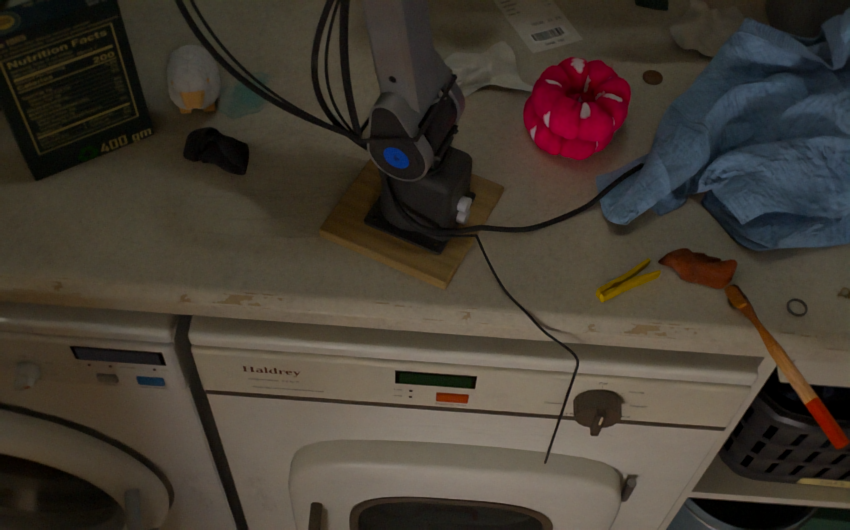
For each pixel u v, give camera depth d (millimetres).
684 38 1206
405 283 979
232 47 1164
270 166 1059
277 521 1421
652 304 981
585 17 1231
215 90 1079
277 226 1012
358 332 1007
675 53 1200
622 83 1058
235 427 1169
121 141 1055
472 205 1024
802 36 1165
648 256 1016
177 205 1021
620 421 1089
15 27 888
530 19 1222
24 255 974
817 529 1781
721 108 1056
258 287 967
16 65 912
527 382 1030
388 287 975
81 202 1017
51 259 973
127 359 1032
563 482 1168
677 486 1243
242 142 1062
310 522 1243
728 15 1246
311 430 1165
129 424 1178
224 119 1096
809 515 1548
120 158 1054
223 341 999
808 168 1004
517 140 1101
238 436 1190
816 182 1025
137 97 1023
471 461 1167
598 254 1014
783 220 1025
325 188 1045
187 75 1032
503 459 1171
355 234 994
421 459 1165
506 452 1176
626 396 1044
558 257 1009
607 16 1234
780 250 1030
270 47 1168
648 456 1174
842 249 1035
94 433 1225
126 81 999
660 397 1041
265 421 1151
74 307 1006
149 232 999
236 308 968
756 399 1162
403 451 1170
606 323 969
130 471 1233
